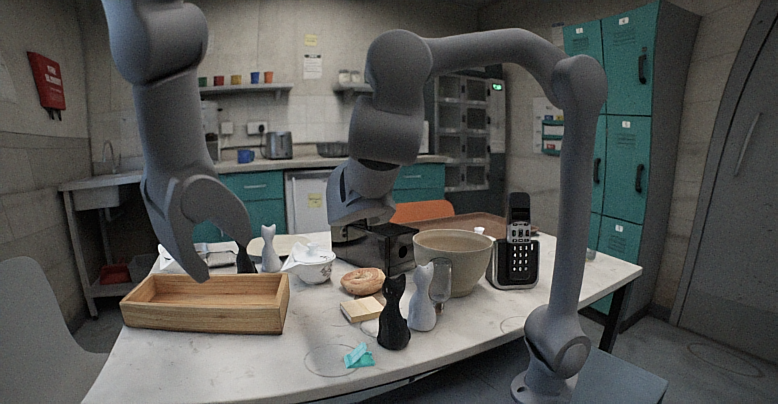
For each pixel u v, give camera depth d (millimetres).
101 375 369
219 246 1005
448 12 2925
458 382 517
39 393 620
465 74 2614
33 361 635
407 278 778
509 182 3040
